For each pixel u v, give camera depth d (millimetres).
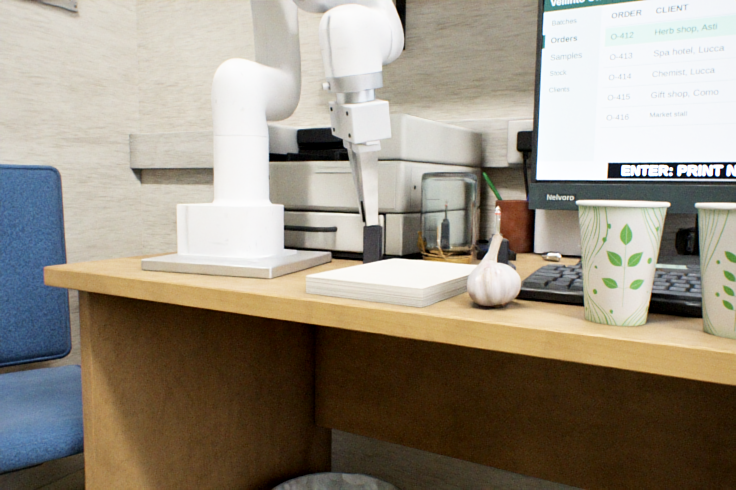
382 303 660
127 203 1838
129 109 1822
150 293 803
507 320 584
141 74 1832
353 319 654
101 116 1742
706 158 923
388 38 835
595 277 571
